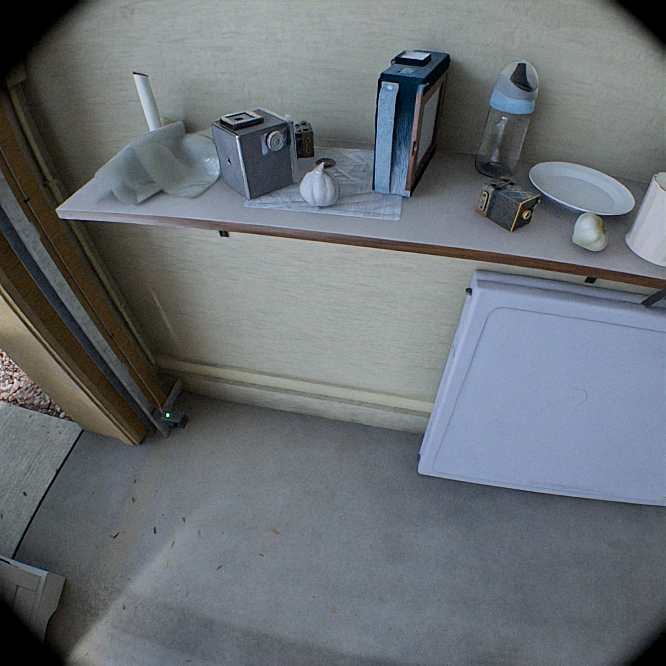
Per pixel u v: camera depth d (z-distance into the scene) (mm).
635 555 1025
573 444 973
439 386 1026
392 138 441
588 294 733
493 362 838
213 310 1057
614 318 706
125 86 615
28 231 646
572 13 428
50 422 1309
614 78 477
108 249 945
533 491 1173
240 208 489
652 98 480
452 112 569
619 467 1005
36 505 1106
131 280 1024
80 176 782
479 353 828
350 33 510
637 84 473
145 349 1210
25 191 695
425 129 495
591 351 768
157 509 1126
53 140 718
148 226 863
